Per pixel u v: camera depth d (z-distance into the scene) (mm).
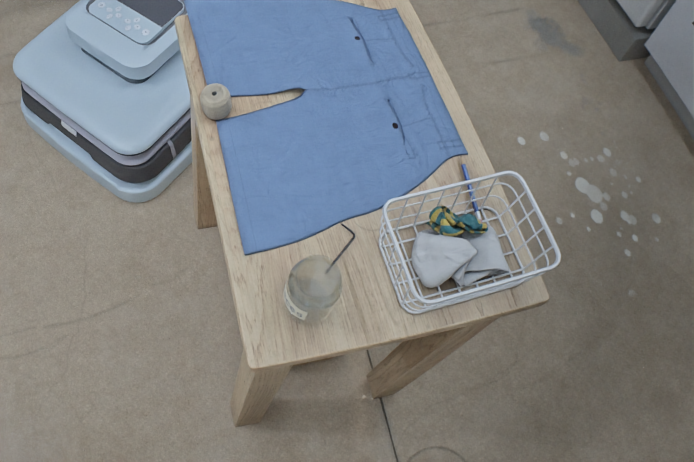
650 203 1573
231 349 1485
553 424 1286
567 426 1278
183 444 1365
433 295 786
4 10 2222
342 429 1349
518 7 2041
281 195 894
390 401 1373
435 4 2075
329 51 1029
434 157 906
